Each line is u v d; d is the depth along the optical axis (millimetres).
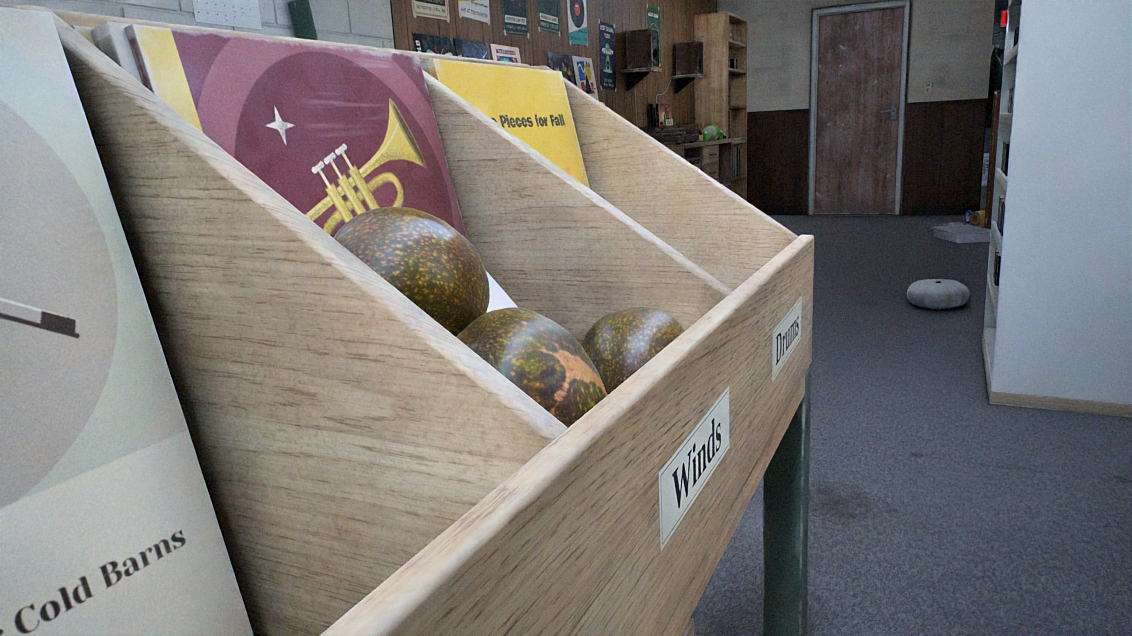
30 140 320
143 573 331
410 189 541
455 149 587
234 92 422
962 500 2059
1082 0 2371
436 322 317
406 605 190
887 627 1565
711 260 791
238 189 332
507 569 233
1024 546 1832
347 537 350
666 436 367
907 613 1606
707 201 780
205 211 343
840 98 7888
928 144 7592
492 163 576
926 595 1663
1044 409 2650
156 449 344
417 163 553
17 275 307
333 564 358
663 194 798
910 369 3123
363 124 510
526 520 243
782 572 804
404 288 337
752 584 1728
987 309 3369
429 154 568
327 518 353
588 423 300
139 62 379
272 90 446
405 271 338
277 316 338
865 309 4119
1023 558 1784
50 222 322
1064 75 2429
